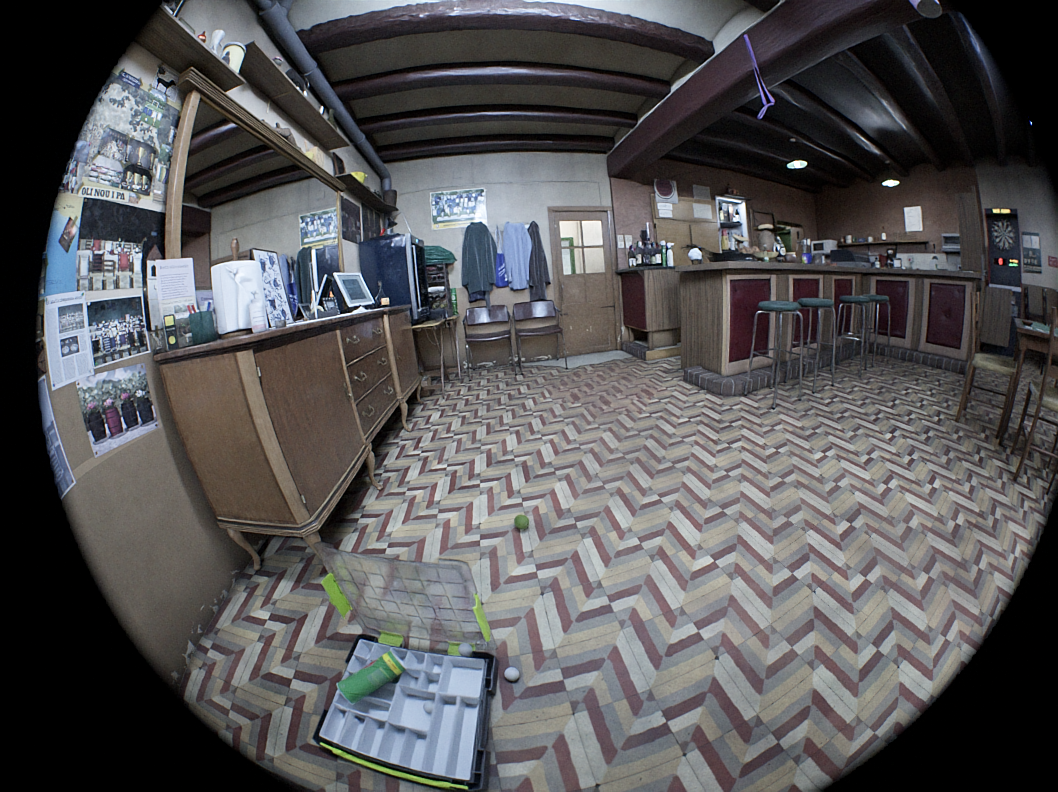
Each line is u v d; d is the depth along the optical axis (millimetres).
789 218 4506
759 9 960
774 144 3120
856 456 1078
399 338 2056
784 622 491
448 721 340
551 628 640
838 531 719
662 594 712
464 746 280
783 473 1148
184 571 343
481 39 1545
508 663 527
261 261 1030
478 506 1223
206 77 407
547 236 3647
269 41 707
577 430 1916
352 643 506
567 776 218
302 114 1168
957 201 1351
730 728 261
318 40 962
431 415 2302
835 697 207
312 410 871
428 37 1410
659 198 3795
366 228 2583
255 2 427
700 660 470
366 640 520
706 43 1465
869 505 760
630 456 1547
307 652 421
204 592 379
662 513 1084
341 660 439
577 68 1921
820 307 1870
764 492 1063
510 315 3397
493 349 3727
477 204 3375
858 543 627
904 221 2869
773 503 982
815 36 801
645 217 3854
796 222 4550
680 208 3904
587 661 527
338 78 1491
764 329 2319
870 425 1286
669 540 933
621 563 865
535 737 321
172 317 496
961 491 511
